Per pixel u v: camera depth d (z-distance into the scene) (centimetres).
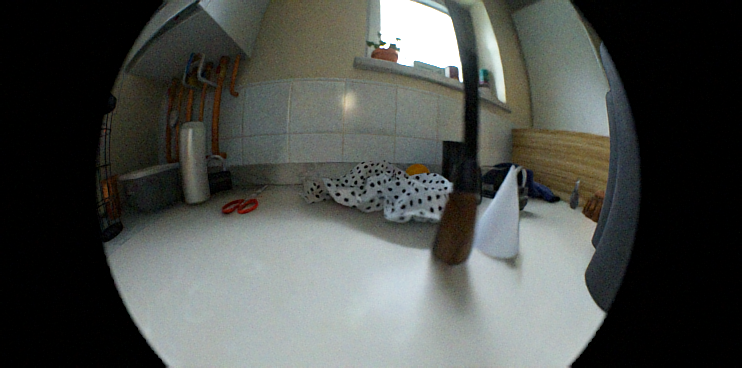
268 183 39.1
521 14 30.7
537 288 6.6
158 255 5.7
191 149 17.7
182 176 17.2
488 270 10.9
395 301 9.2
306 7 29.3
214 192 27.8
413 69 39.8
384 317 7.9
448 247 11.6
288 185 40.0
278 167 38.9
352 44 36.6
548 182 34.9
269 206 24.5
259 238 15.1
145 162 18.2
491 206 14.9
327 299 9.1
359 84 39.6
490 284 9.2
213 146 29.3
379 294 9.8
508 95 52.8
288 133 38.6
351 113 41.1
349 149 43.2
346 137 42.3
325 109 39.4
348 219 22.2
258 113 35.3
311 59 35.5
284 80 34.8
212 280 7.5
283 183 40.1
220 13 10.0
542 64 38.6
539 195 31.9
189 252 9.0
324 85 37.7
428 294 9.5
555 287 5.5
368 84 40.1
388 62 37.9
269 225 18.4
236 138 35.1
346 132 42.0
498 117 52.6
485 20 43.8
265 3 22.5
